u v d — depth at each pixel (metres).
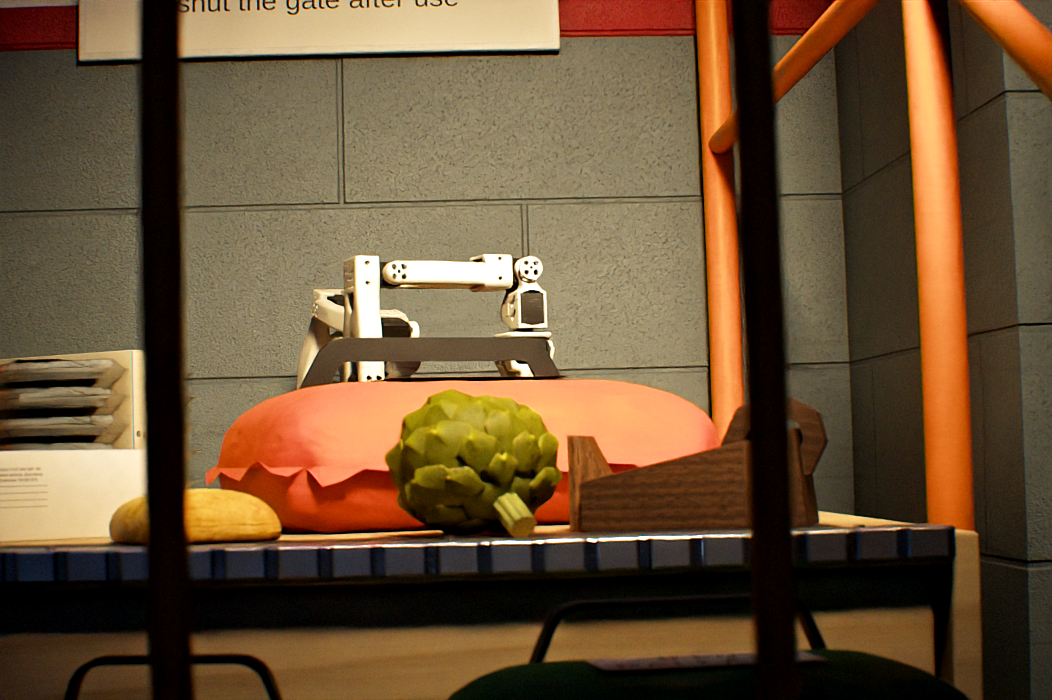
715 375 2.330
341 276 2.388
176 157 0.702
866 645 1.267
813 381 2.408
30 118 2.383
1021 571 1.718
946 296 1.351
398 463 1.328
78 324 2.368
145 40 0.703
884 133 2.193
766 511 0.701
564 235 2.406
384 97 2.407
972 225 1.852
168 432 0.692
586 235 2.407
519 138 2.412
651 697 1.023
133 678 1.241
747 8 0.714
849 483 2.401
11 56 2.388
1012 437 1.741
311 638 1.249
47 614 1.242
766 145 0.711
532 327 1.906
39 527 1.438
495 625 1.256
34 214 2.375
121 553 1.224
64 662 1.240
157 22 0.702
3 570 1.220
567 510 1.522
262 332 2.379
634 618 1.261
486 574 1.238
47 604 1.242
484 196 2.404
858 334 2.357
